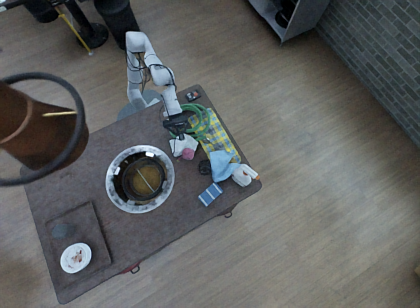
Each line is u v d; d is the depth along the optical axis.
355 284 1.579
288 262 1.617
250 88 2.062
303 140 1.911
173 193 1.048
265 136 1.917
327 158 1.864
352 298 1.552
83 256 0.921
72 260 0.916
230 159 1.058
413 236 1.684
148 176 1.183
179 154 1.083
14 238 1.640
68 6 1.848
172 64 2.132
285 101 2.025
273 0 2.055
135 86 1.286
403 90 1.794
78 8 1.910
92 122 1.934
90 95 2.016
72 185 1.053
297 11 1.791
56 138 0.411
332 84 2.089
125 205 1.026
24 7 2.325
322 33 2.237
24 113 0.347
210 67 2.128
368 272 1.604
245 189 1.059
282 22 2.113
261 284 1.571
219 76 2.098
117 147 1.114
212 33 2.255
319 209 1.735
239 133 1.923
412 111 1.809
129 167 1.134
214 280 1.574
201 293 1.548
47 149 0.406
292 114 1.986
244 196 1.048
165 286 1.558
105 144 1.118
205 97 1.209
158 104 1.192
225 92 2.045
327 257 1.630
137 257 0.962
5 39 2.195
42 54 2.147
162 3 2.370
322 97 2.044
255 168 1.829
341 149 1.890
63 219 1.002
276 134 1.924
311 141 1.909
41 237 0.981
